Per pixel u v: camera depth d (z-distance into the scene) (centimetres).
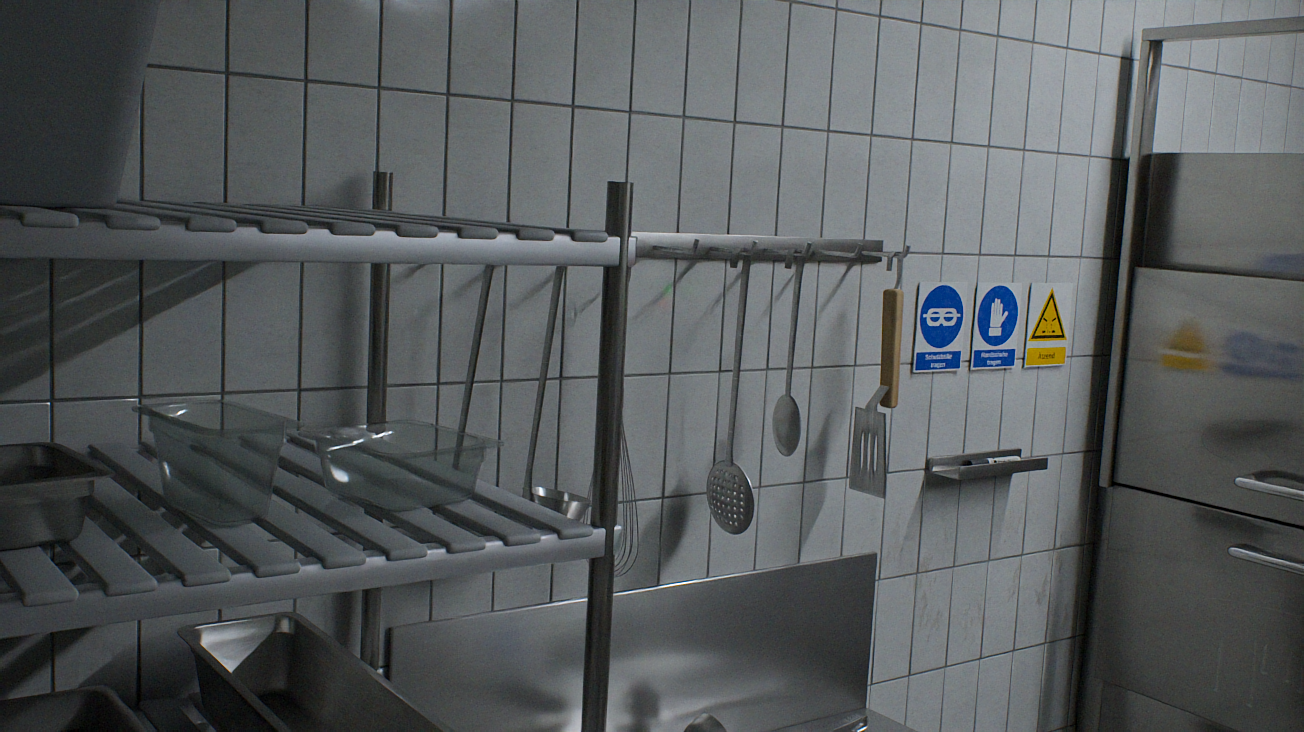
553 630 210.1
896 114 240.8
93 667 170.9
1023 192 263.8
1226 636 262.3
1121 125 279.1
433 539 130.2
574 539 136.4
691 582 225.3
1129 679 280.3
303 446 173.6
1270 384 253.2
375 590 187.0
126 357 168.3
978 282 259.6
